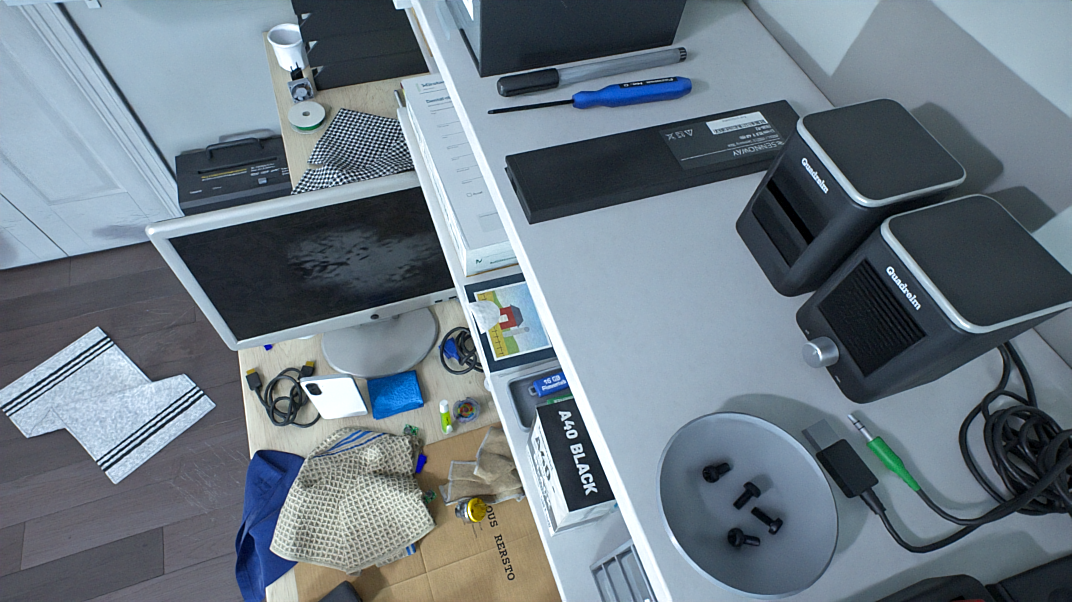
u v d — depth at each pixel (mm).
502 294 633
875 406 295
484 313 618
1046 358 315
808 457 260
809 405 293
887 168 264
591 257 333
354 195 777
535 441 496
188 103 1621
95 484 1626
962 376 307
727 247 342
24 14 1325
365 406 972
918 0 341
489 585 874
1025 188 313
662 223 348
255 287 857
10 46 1404
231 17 1465
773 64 432
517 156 353
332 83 1404
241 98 1658
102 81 1484
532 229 341
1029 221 315
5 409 1717
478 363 1035
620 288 323
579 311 314
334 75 1388
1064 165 295
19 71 1459
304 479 900
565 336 306
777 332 314
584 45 411
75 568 1521
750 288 328
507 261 653
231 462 1676
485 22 370
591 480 435
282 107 1374
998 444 272
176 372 1805
